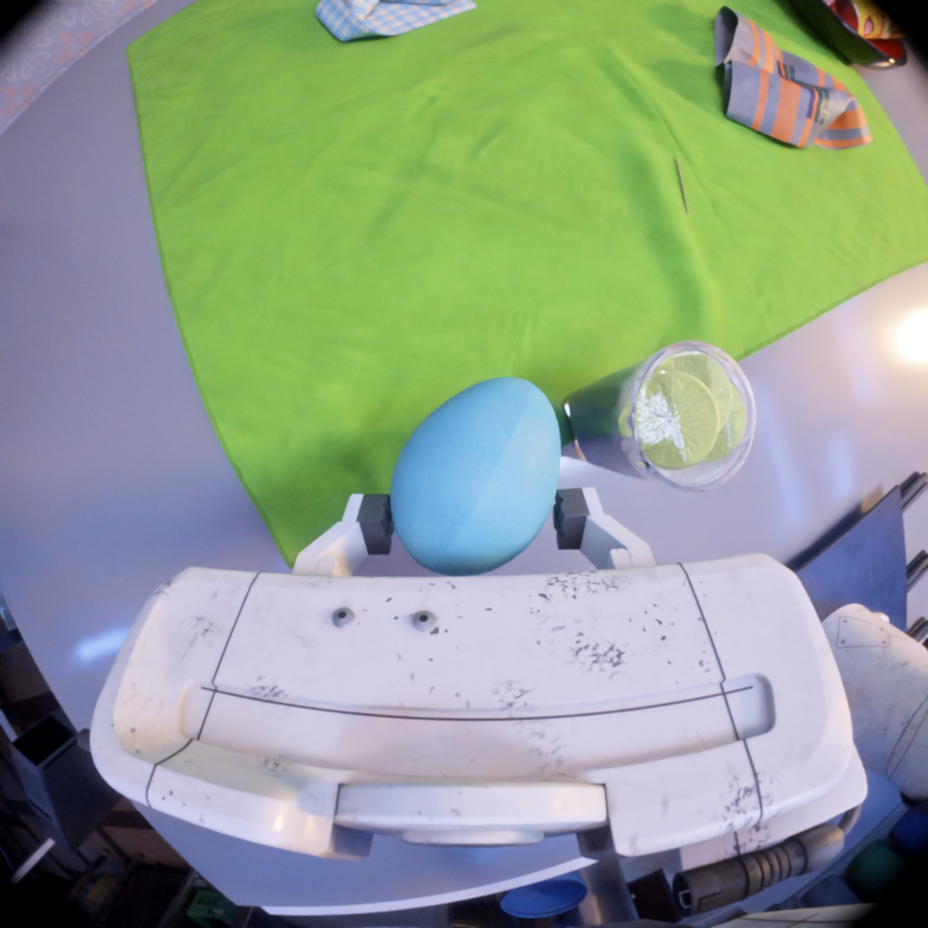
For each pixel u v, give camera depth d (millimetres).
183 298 311
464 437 131
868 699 209
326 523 323
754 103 265
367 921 803
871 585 297
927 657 193
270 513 323
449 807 53
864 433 312
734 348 308
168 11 282
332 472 320
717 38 279
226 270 309
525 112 294
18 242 307
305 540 324
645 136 292
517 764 71
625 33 284
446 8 284
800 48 274
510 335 311
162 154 300
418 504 131
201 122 298
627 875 1180
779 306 305
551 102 294
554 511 157
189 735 74
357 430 313
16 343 316
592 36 284
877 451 313
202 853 362
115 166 301
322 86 295
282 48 291
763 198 297
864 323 304
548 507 141
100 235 307
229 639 94
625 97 292
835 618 291
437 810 53
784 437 314
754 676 77
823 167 291
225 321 313
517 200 303
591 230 304
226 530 326
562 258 306
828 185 292
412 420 316
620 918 827
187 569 115
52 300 312
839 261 299
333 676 87
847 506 318
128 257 309
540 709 81
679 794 58
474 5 284
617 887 979
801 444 314
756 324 307
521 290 309
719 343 304
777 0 266
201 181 303
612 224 303
